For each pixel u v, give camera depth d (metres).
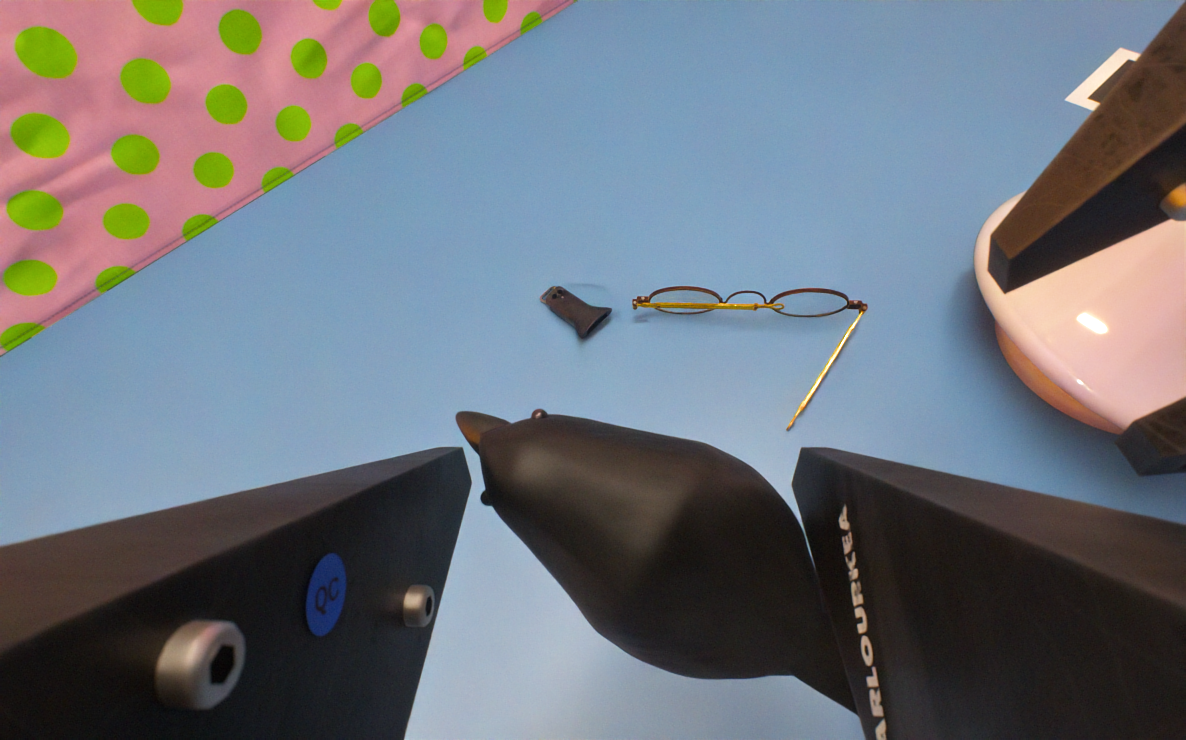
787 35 0.466
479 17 0.474
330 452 0.315
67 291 0.385
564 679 0.246
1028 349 0.257
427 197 0.414
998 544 0.053
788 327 0.324
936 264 0.335
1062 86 0.400
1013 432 0.279
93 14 0.318
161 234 0.405
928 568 0.066
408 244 0.391
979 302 0.319
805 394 0.302
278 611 0.056
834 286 0.335
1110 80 0.397
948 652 0.062
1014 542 0.051
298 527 0.060
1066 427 0.278
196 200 0.407
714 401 0.305
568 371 0.325
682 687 0.240
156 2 0.333
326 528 0.065
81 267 0.383
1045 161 0.366
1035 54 0.421
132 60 0.340
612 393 0.315
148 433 0.335
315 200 0.426
